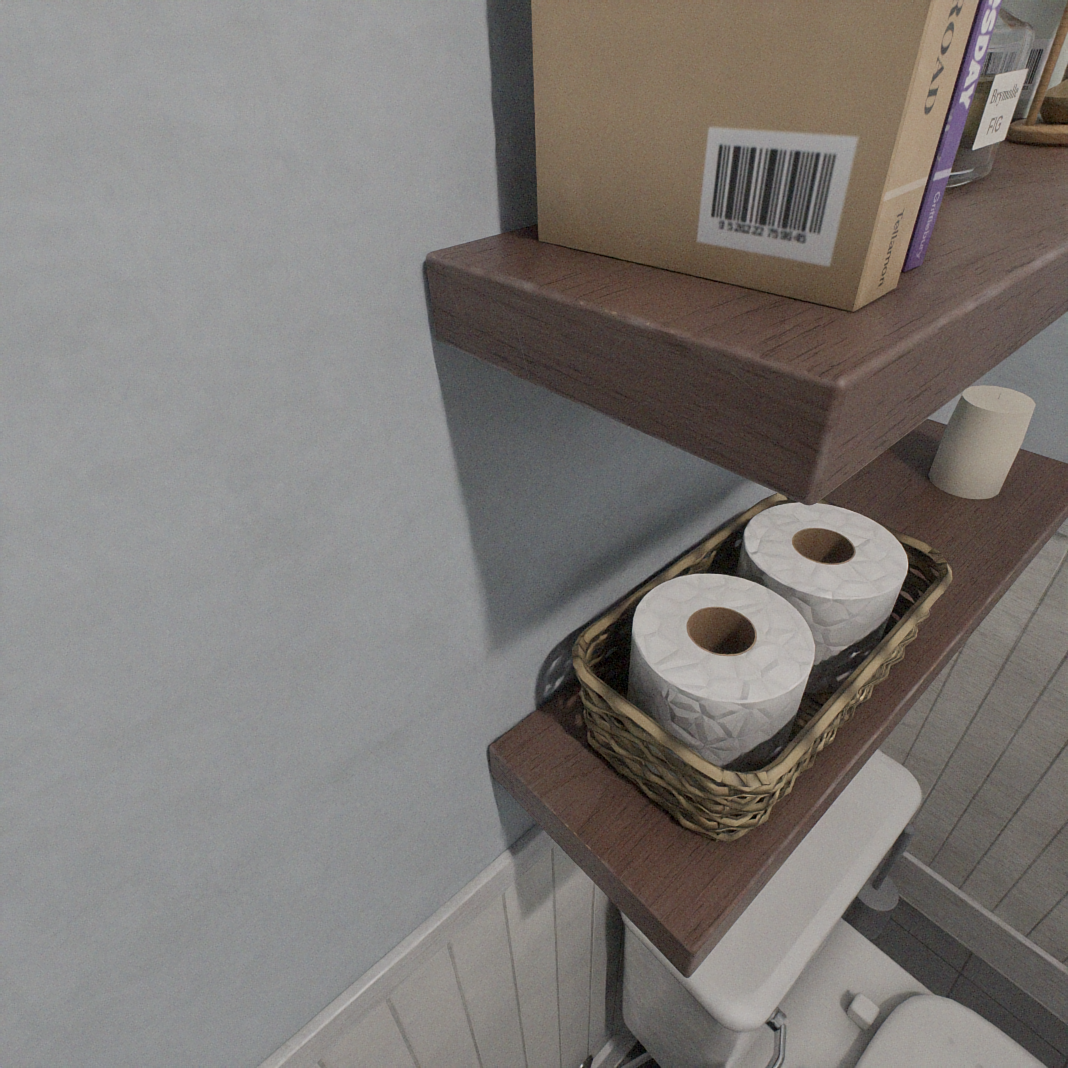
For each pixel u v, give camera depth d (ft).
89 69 0.631
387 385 1.003
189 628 0.959
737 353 0.619
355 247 0.878
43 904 0.998
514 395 1.188
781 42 0.616
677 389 0.690
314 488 0.996
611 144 0.794
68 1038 1.148
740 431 0.652
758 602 1.486
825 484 0.624
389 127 0.839
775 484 0.648
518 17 0.889
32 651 0.828
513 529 1.349
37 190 0.644
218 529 0.922
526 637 1.553
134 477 0.819
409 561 1.194
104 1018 1.184
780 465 0.634
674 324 0.672
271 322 0.847
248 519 0.946
